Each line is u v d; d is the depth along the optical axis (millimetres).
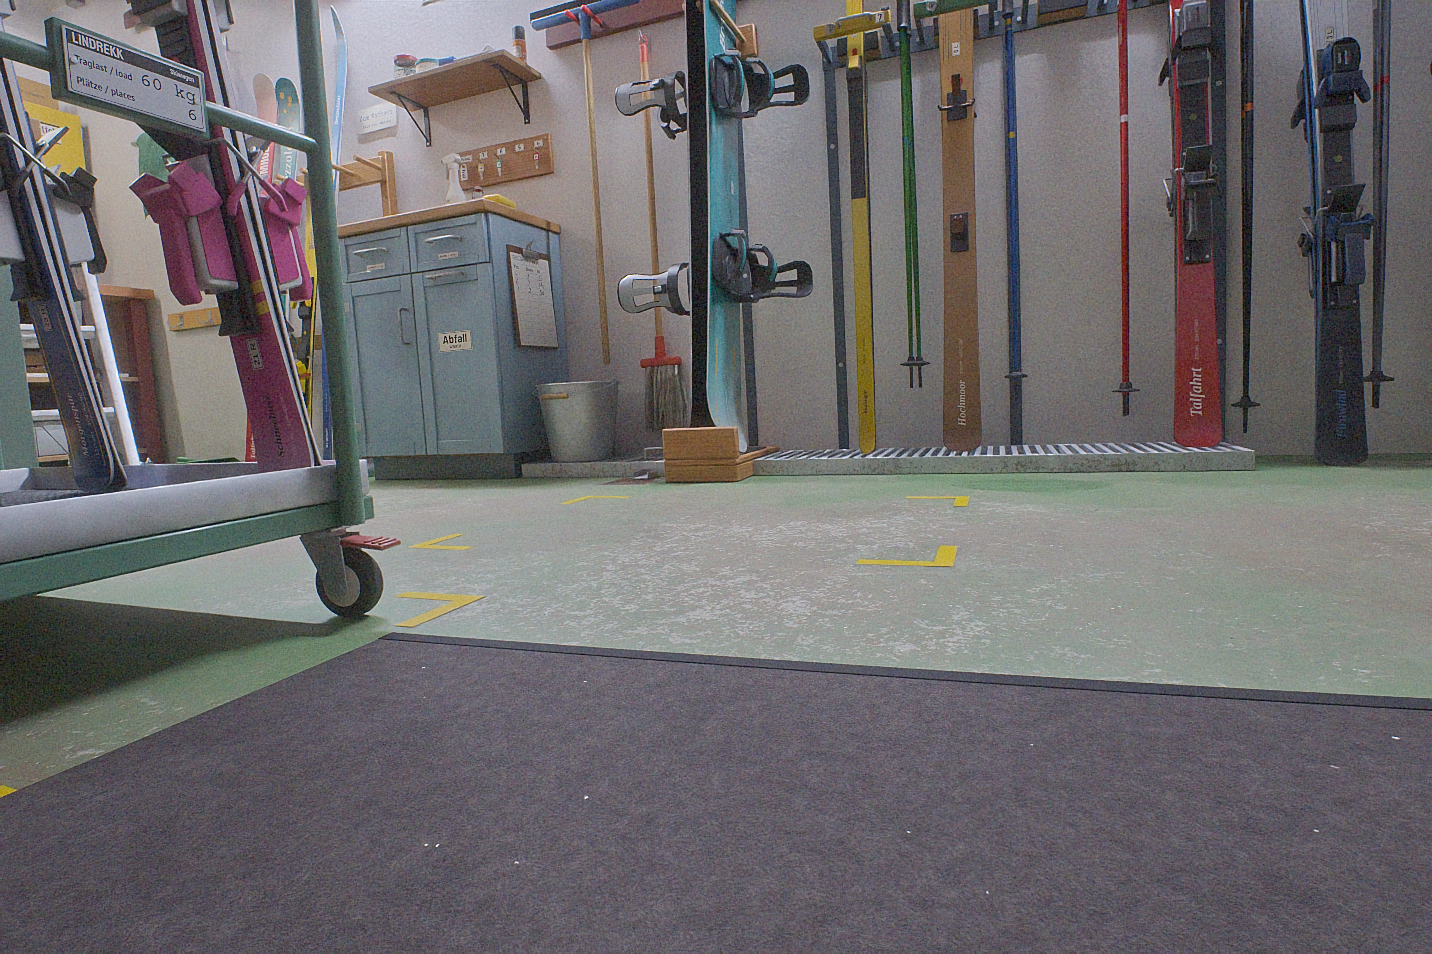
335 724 539
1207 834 354
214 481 685
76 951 312
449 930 318
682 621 759
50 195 921
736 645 678
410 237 2296
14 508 540
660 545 1155
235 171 757
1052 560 925
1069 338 2015
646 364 2436
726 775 439
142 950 312
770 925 312
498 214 2240
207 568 1157
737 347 2178
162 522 641
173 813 424
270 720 551
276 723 545
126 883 359
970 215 1920
